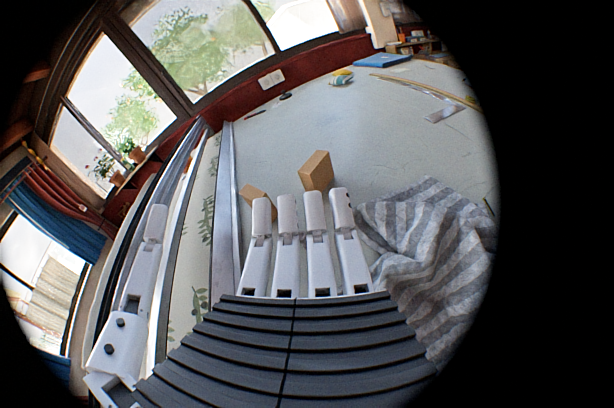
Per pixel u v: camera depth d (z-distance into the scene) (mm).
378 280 149
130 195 1483
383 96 374
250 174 500
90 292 1104
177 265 422
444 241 95
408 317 98
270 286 254
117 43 554
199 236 447
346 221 92
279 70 840
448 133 169
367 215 207
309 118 529
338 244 87
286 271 84
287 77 905
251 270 92
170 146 1196
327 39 698
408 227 152
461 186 122
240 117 1104
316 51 748
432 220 109
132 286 65
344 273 71
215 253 303
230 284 269
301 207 320
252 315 51
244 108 1058
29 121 540
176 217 444
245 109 1064
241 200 444
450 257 88
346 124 396
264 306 57
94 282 1203
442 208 107
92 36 424
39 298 529
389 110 324
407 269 111
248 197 319
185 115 1066
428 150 197
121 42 557
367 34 573
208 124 1077
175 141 1173
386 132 293
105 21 383
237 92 970
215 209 388
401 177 219
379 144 289
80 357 598
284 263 88
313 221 100
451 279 82
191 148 684
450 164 150
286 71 874
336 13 493
